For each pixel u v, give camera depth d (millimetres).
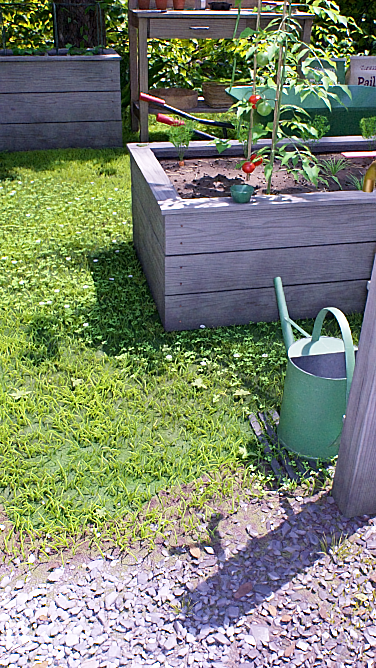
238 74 6255
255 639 1201
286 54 1938
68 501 1479
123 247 2826
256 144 2690
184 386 1894
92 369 1932
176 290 2116
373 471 1399
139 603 1267
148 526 1442
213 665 1150
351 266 2221
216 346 2089
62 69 4015
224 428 1709
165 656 1177
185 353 2030
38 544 1390
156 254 2210
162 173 2280
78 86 4088
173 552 1382
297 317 2284
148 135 4312
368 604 1273
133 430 1712
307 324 2263
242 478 1584
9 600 1274
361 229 2153
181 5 4170
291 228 2092
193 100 4351
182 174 2450
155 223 2173
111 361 2011
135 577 1326
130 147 2592
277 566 1355
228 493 1512
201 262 2083
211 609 1266
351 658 1177
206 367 1988
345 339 1458
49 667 1147
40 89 4047
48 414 1783
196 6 4286
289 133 2930
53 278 2530
